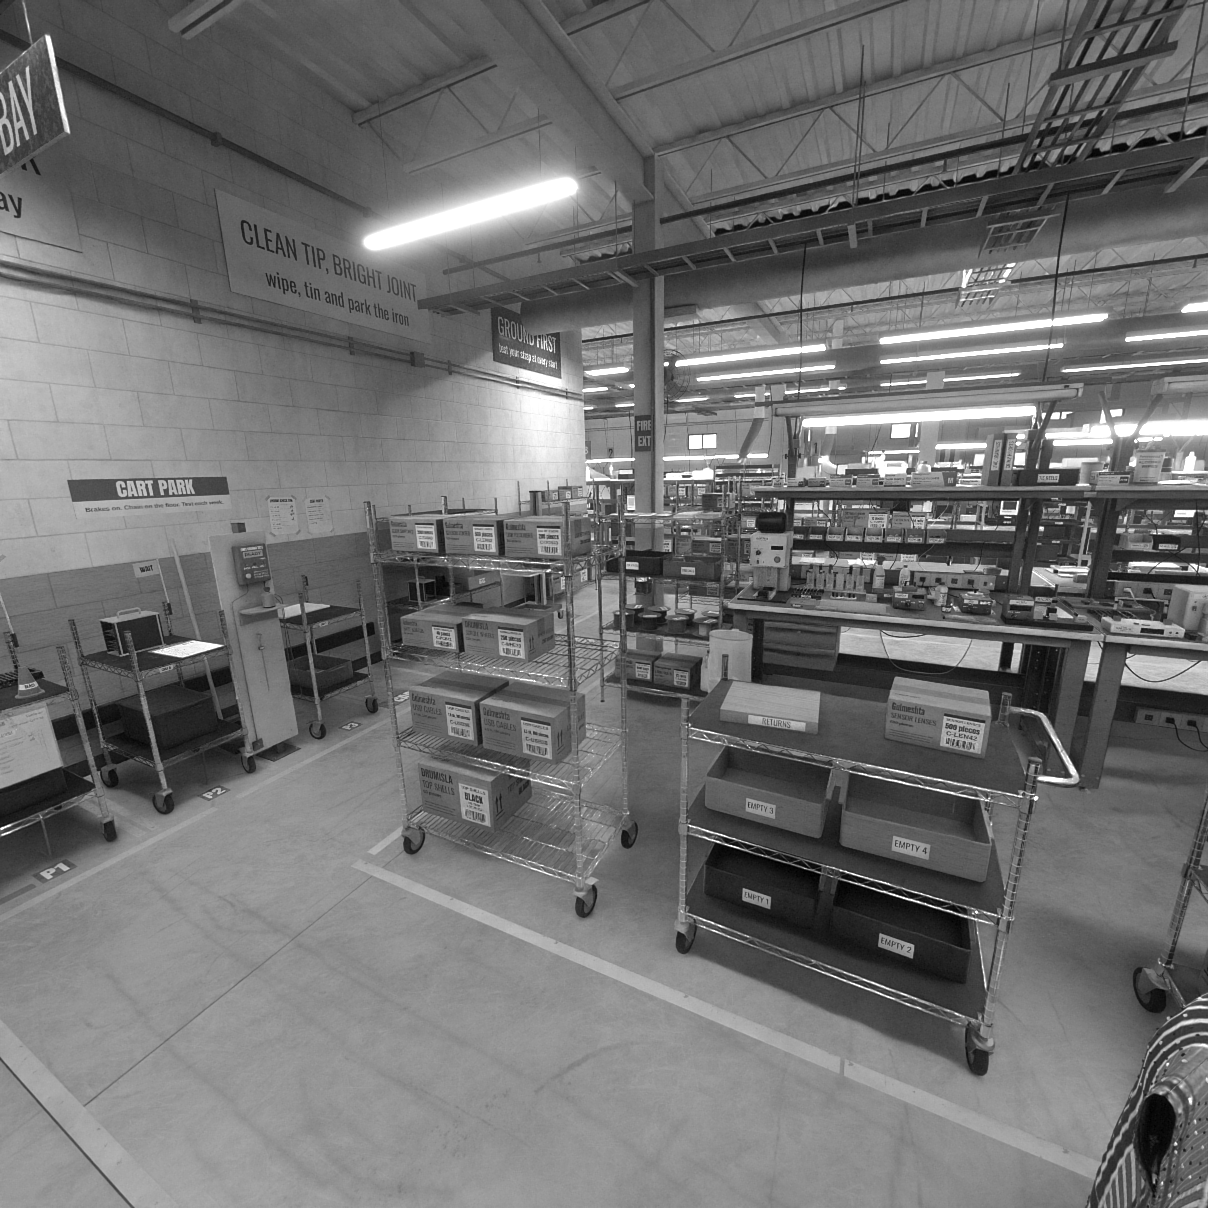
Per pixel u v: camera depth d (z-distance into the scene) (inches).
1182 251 303.38
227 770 128.28
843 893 76.05
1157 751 126.83
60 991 72.89
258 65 147.02
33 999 71.78
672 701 161.17
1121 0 136.75
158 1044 65.78
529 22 111.00
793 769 78.24
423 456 212.70
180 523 140.18
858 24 143.46
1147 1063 34.10
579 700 87.15
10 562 112.78
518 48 104.70
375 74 155.50
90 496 123.33
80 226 117.90
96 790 99.87
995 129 154.15
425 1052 64.38
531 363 270.27
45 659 118.96
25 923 84.38
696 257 155.58
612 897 87.44
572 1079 61.16
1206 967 59.97
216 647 118.13
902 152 164.95
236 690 121.14
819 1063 62.15
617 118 145.09
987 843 59.77
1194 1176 31.05
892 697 62.45
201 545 145.03
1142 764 121.58
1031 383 112.37
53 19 111.08
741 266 197.92
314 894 89.38
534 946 78.66
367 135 178.60
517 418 264.68
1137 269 326.53
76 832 106.42
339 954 77.97
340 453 180.03
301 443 167.64
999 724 66.44
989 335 324.64
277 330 158.09
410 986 72.84
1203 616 101.71
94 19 116.70
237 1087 60.95
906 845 62.27
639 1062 62.78
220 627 151.07
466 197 221.34
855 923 67.38
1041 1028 65.29
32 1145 55.70
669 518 140.70
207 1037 66.55
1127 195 150.83
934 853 61.06
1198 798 108.80
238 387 149.92
